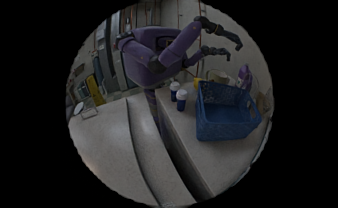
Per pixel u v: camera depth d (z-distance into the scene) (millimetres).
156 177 183
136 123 328
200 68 1192
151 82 598
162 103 409
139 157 230
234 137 256
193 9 646
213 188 130
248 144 219
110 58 1720
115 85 1978
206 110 366
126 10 1022
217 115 344
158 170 202
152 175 188
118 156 204
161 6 1270
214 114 348
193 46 1136
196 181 228
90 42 1158
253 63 408
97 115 318
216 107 378
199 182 201
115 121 304
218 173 172
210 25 196
